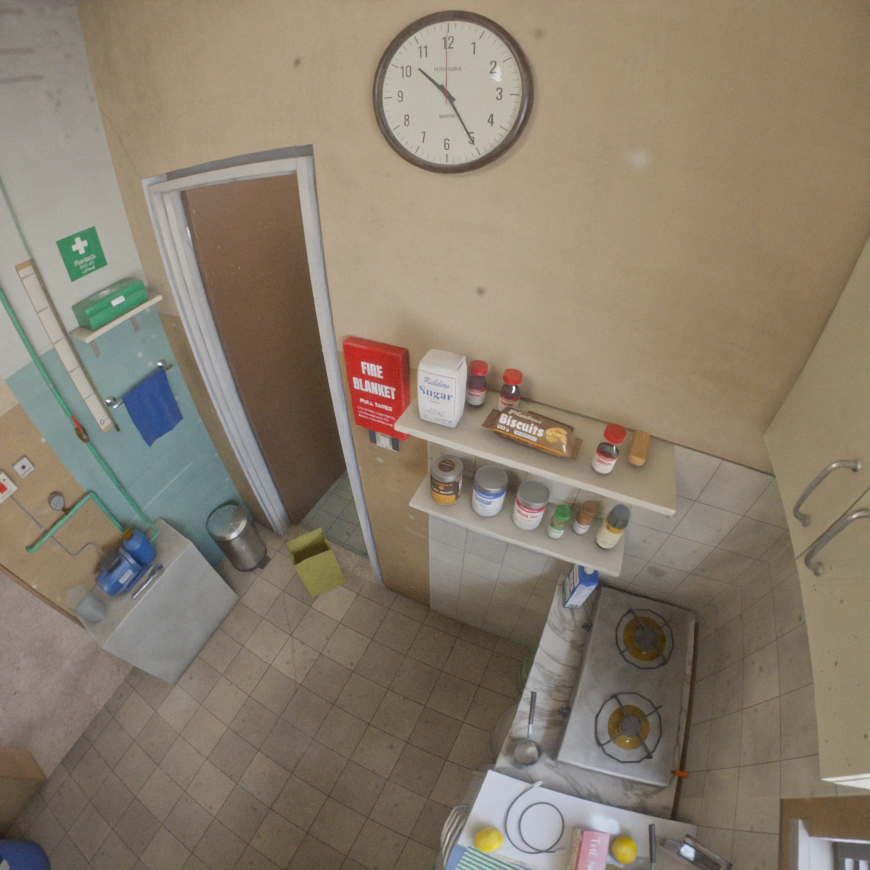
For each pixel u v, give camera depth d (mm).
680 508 874
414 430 806
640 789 701
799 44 267
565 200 586
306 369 1999
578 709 841
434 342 902
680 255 555
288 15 497
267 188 1335
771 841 370
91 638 1592
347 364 1011
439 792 1259
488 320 807
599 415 833
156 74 658
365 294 894
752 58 311
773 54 294
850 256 398
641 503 668
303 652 1743
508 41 416
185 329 1337
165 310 1319
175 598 1469
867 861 234
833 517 375
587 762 730
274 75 597
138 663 1277
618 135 478
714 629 991
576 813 643
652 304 632
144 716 1347
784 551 780
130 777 1107
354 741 1423
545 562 1255
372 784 1276
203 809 1082
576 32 394
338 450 2547
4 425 852
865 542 301
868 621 256
